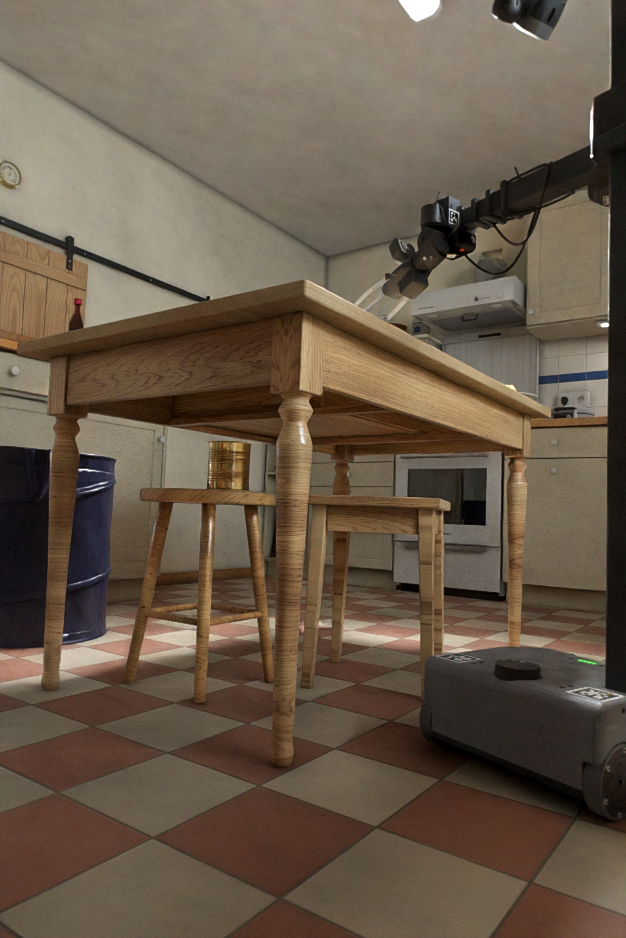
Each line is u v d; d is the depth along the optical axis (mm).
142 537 2848
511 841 821
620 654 956
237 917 647
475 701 1046
